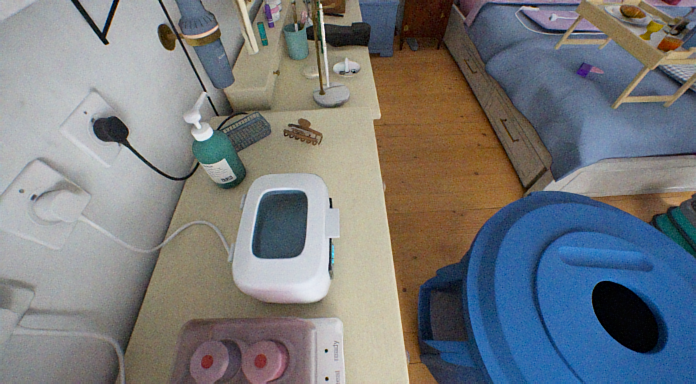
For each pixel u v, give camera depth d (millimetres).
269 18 895
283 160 549
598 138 990
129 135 396
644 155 1023
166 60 502
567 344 404
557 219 550
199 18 456
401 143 1699
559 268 478
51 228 274
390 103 1942
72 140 308
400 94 2003
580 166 1030
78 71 320
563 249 504
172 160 517
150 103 456
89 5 334
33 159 266
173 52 525
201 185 519
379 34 2170
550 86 1182
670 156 1110
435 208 1409
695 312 417
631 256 488
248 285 301
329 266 341
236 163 481
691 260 480
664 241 506
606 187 1286
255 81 720
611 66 1203
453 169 1559
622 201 1378
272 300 344
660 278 455
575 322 422
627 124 976
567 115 1085
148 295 393
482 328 457
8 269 237
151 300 389
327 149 562
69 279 298
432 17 2139
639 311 604
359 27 914
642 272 464
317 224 341
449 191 1469
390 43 2239
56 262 284
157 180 470
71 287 299
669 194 1389
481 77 1813
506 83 1429
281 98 804
